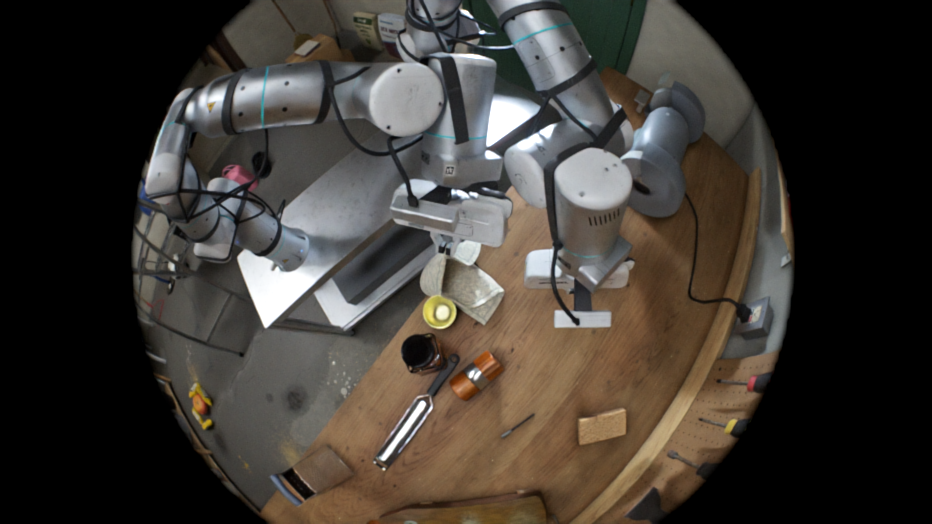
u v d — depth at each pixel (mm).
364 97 360
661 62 1016
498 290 678
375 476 605
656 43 937
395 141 1052
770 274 421
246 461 1433
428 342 583
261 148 2079
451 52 686
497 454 599
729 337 513
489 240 524
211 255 579
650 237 687
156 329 1813
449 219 405
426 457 612
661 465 417
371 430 640
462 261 594
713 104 952
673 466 375
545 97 423
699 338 604
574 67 367
